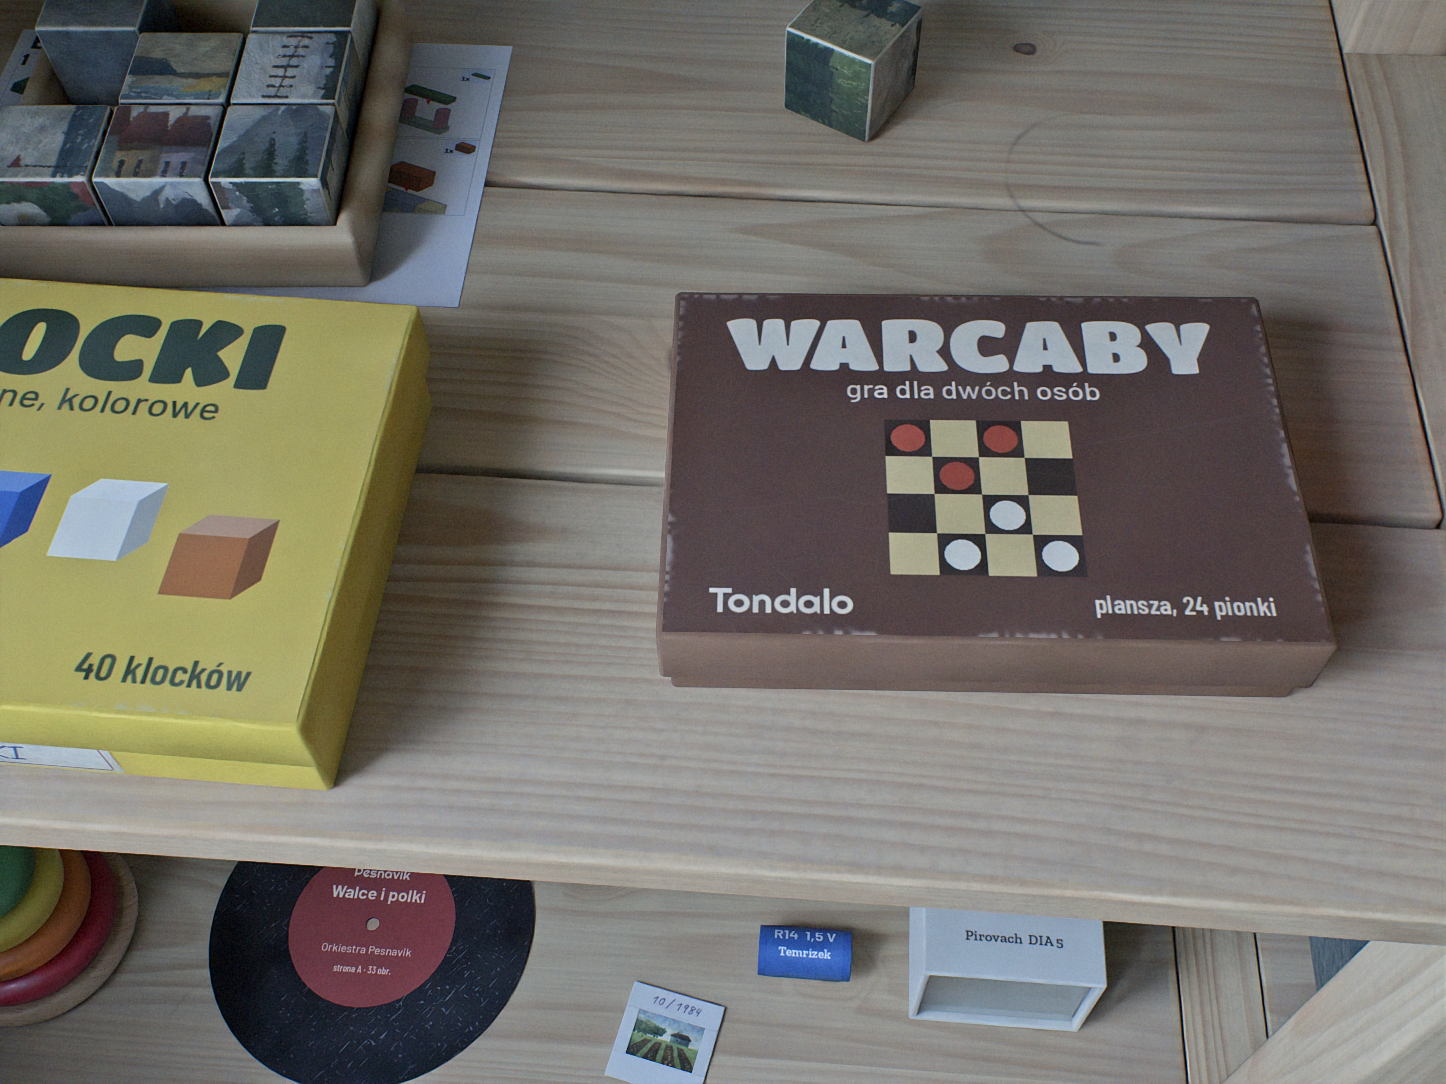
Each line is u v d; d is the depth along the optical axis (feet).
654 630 1.565
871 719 1.505
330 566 1.427
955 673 1.466
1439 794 1.454
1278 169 1.931
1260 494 1.504
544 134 1.985
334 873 2.729
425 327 1.801
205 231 1.772
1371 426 1.701
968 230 1.879
